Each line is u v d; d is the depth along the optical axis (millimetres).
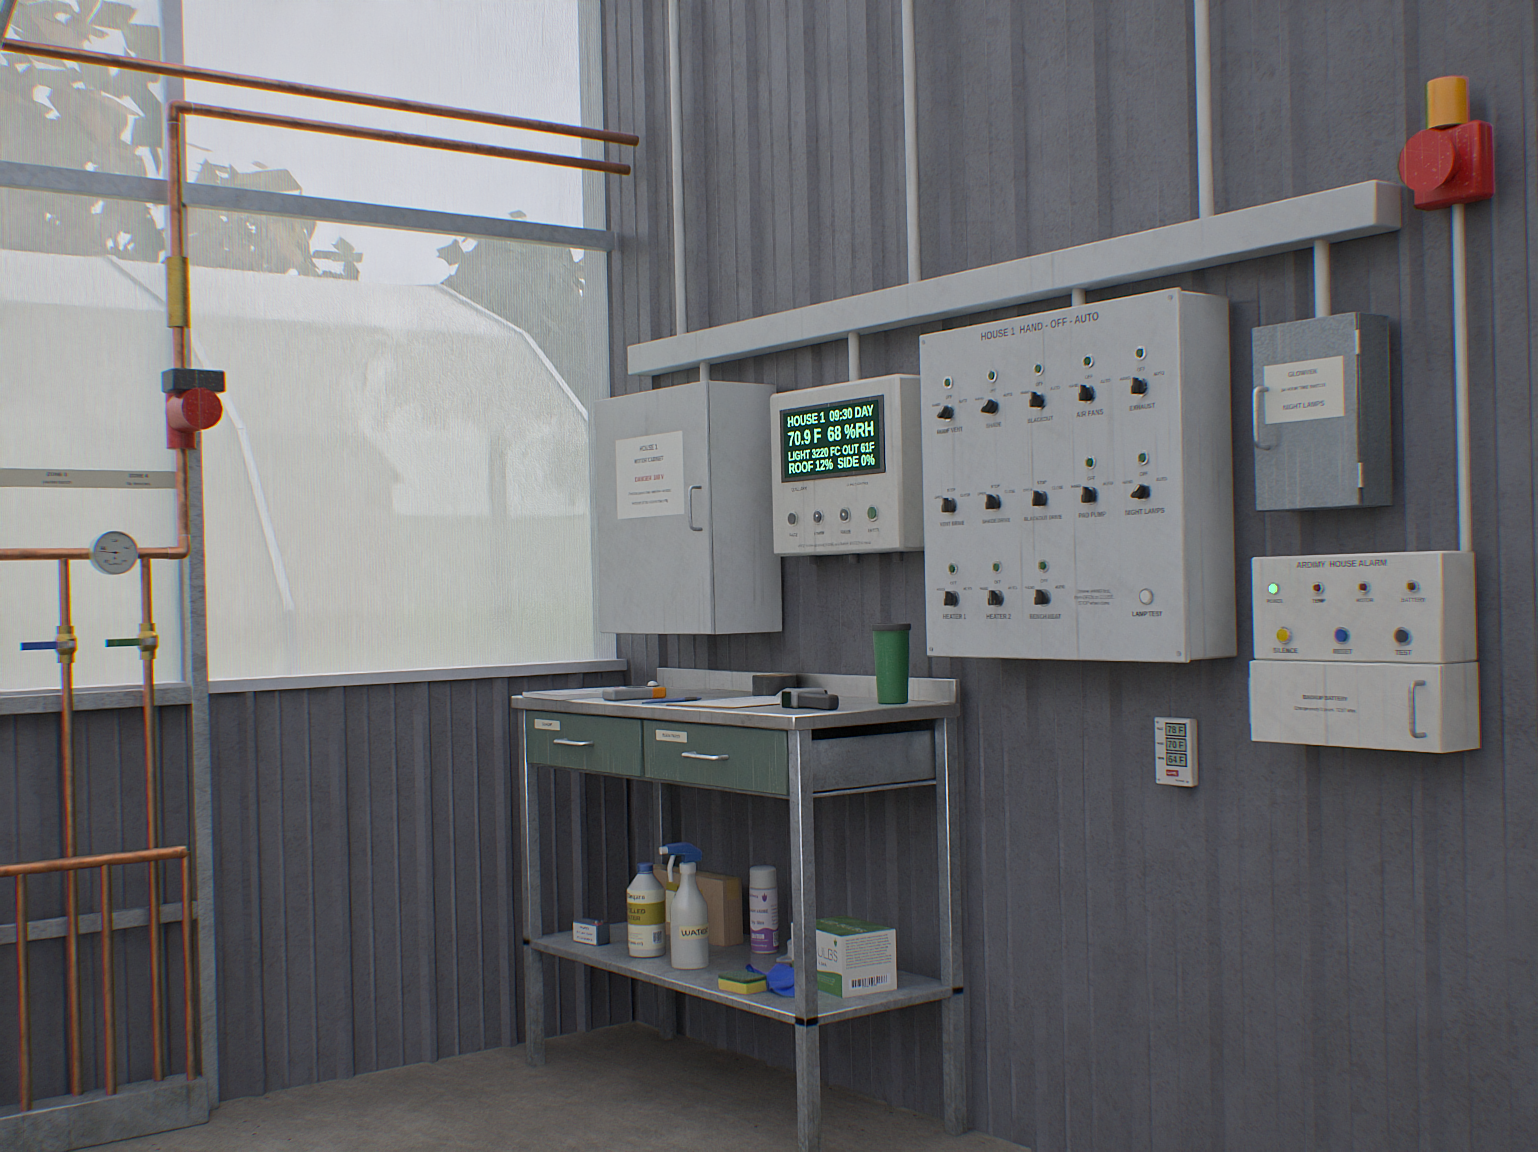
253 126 4408
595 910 4928
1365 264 3104
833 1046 4300
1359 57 3105
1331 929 3188
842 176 4218
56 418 4121
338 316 4535
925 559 3765
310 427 4487
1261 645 3149
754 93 4476
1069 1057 3699
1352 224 3014
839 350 4241
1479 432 2940
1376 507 3094
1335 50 3143
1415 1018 3057
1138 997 3548
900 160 4055
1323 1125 3202
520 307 4847
